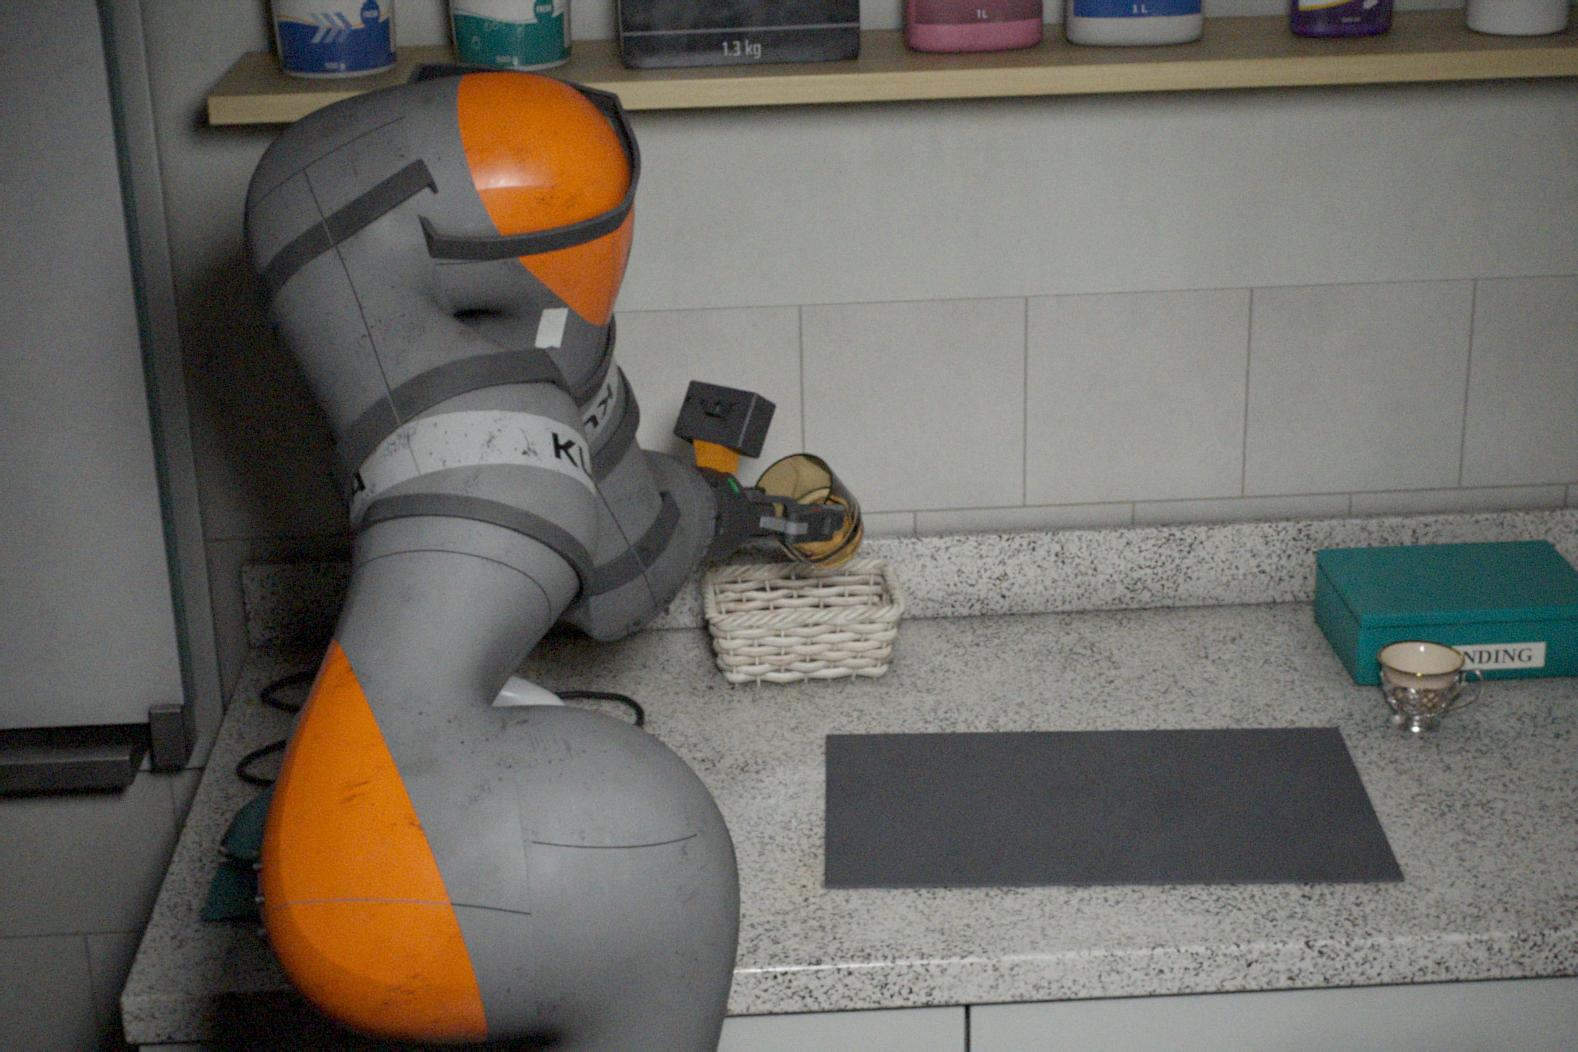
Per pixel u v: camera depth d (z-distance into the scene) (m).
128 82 2.078
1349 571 2.183
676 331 2.196
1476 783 1.950
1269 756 1.997
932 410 2.234
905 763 2.003
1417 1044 1.781
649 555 1.717
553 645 2.255
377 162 1.405
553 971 1.224
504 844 1.212
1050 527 2.280
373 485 1.337
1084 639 2.234
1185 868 1.829
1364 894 1.793
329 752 1.250
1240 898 1.792
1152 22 1.982
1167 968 1.735
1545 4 1.975
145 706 2.235
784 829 1.911
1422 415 2.256
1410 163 2.170
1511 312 2.224
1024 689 2.138
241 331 2.179
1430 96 2.149
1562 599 2.111
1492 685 2.119
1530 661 2.121
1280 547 2.278
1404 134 2.161
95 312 2.101
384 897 1.210
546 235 1.417
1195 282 2.201
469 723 1.255
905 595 2.279
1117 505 2.275
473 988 1.219
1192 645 2.215
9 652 2.210
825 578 2.239
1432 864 1.831
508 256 1.423
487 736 1.249
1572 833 1.870
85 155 2.053
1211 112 2.146
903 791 1.957
